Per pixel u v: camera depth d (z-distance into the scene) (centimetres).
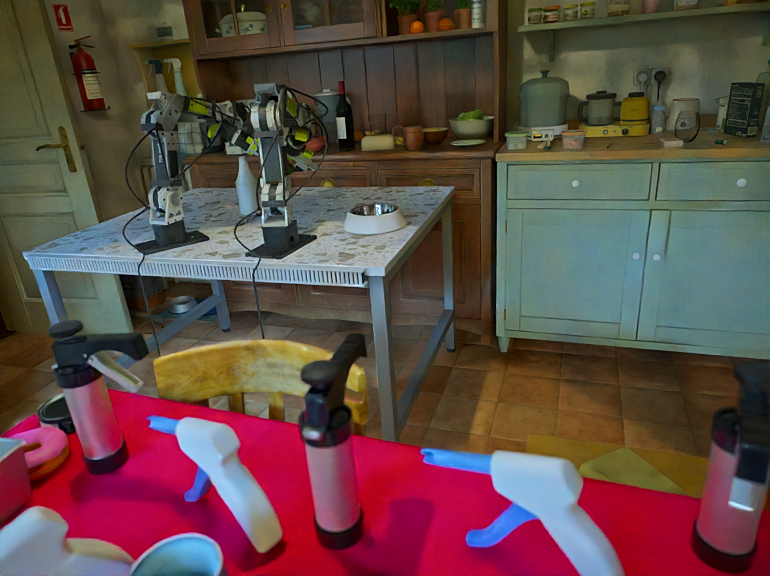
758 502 52.1
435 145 246.8
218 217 208.3
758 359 229.0
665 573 55.8
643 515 62.8
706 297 211.3
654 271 213.2
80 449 82.4
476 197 232.8
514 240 226.8
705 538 56.1
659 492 65.8
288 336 281.7
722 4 217.8
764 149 184.7
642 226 208.4
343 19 268.2
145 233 194.1
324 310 281.3
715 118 233.9
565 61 247.1
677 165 196.8
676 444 184.5
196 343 282.2
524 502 53.4
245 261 156.7
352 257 152.6
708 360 231.1
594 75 245.5
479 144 232.6
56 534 51.1
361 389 85.3
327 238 171.6
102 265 170.8
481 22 228.3
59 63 243.4
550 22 234.0
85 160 259.1
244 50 271.2
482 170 227.7
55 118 251.3
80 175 260.0
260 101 154.0
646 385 217.6
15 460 69.5
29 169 266.4
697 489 104.4
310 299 281.3
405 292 262.7
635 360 235.4
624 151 198.9
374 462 74.7
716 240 202.6
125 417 89.3
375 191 230.5
